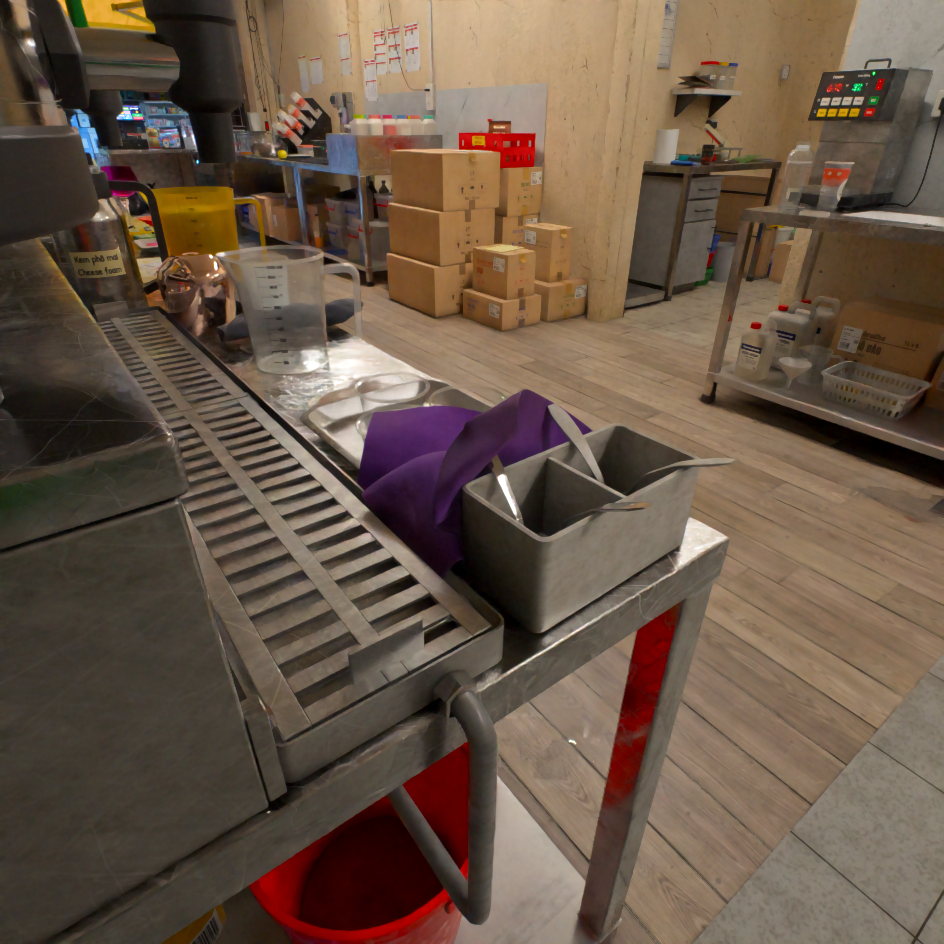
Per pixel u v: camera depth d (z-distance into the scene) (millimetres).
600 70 3335
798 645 1430
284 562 431
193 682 223
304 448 546
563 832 1051
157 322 861
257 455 569
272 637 336
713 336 3523
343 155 4275
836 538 1801
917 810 1086
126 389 212
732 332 3592
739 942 910
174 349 759
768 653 1408
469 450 394
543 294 3701
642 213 4229
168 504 190
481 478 394
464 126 4366
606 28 3229
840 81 2154
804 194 2346
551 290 3657
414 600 361
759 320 3816
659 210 4114
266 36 6484
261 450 530
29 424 187
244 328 856
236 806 264
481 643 330
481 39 3981
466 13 4020
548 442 458
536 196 3929
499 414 401
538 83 3705
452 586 382
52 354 244
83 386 214
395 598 362
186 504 496
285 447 530
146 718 217
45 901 224
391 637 308
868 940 912
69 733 201
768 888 974
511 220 3900
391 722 311
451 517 400
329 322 927
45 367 231
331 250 5089
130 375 225
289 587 370
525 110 3855
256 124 6601
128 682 207
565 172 3750
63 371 227
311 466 501
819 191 2308
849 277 2648
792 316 2544
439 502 387
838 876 990
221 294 881
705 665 1376
